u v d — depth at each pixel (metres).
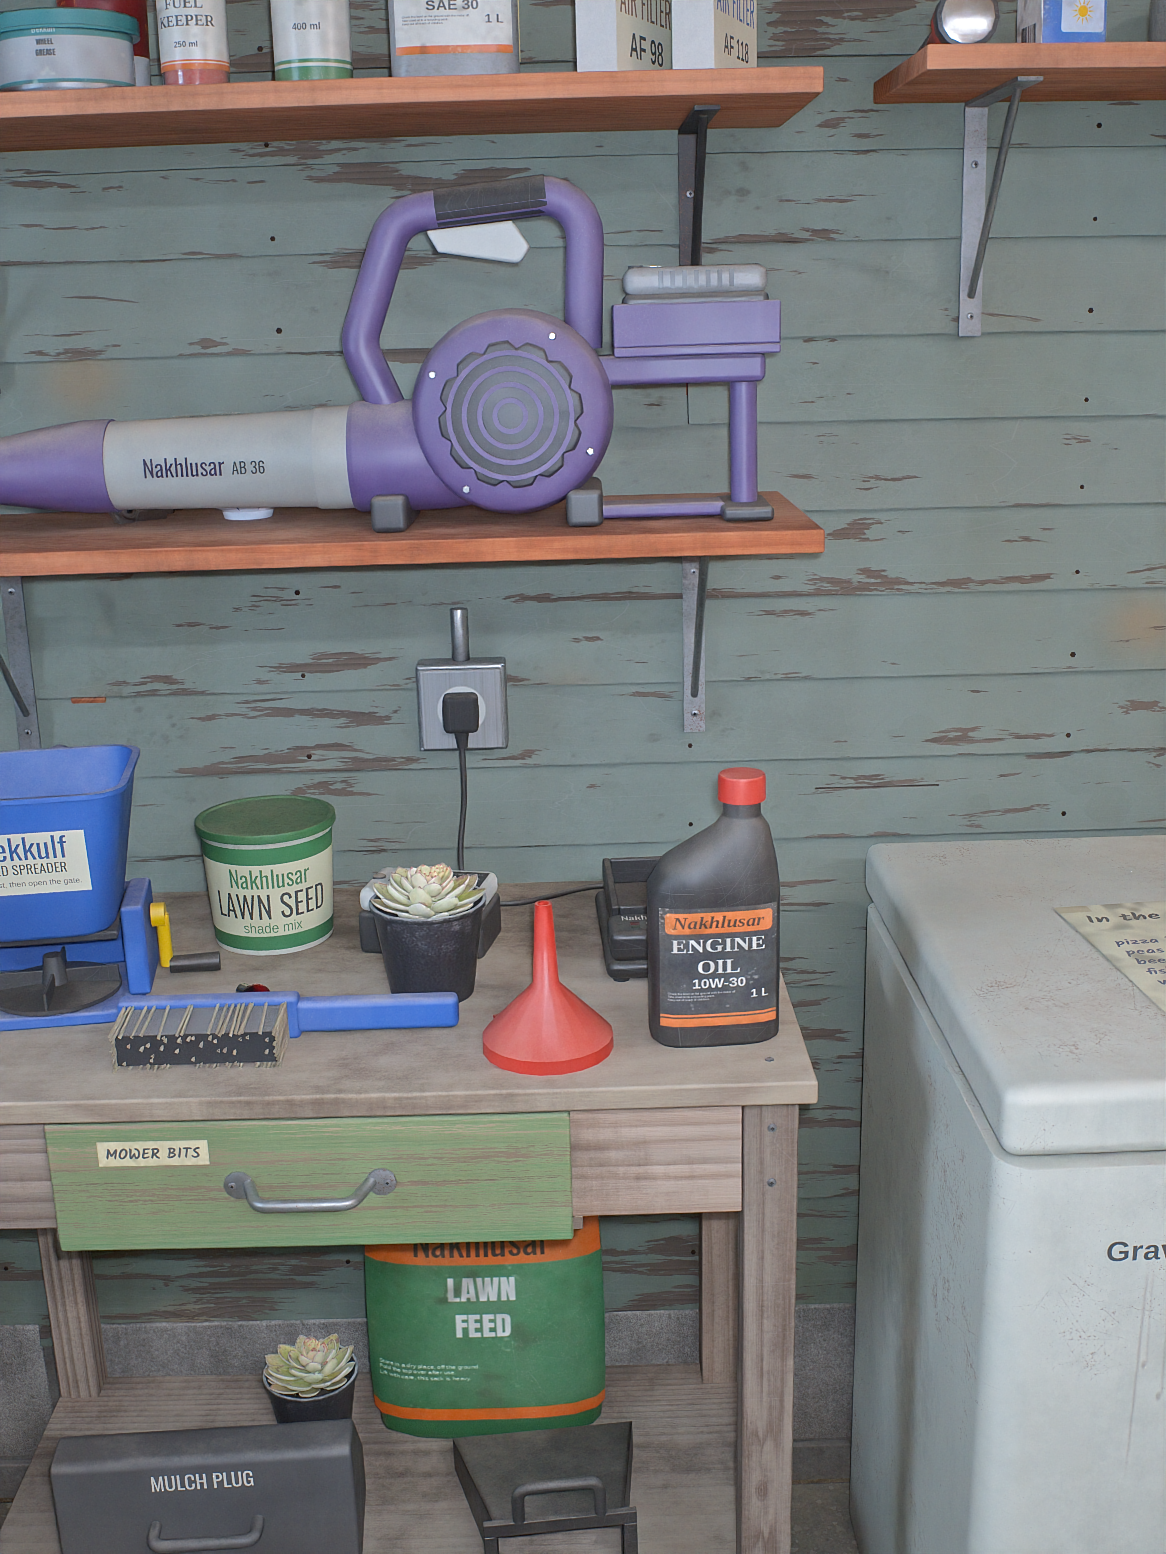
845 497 1.669
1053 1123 1.147
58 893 1.378
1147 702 1.737
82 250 1.594
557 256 1.610
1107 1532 1.251
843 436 1.660
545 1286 1.747
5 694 1.716
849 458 1.663
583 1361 1.778
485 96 1.302
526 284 1.614
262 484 1.426
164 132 1.451
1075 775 1.760
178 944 1.612
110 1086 1.316
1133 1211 1.172
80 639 1.708
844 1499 1.962
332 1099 1.292
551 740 1.739
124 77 1.347
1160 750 1.757
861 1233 1.755
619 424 1.646
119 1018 1.356
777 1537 1.439
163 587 1.690
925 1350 1.434
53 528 1.526
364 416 1.415
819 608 1.709
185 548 1.371
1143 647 1.717
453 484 1.403
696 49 1.307
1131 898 1.496
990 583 1.695
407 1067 1.337
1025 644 1.716
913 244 1.610
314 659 1.713
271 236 1.593
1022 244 1.611
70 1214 1.325
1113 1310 1.195
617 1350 1.945
